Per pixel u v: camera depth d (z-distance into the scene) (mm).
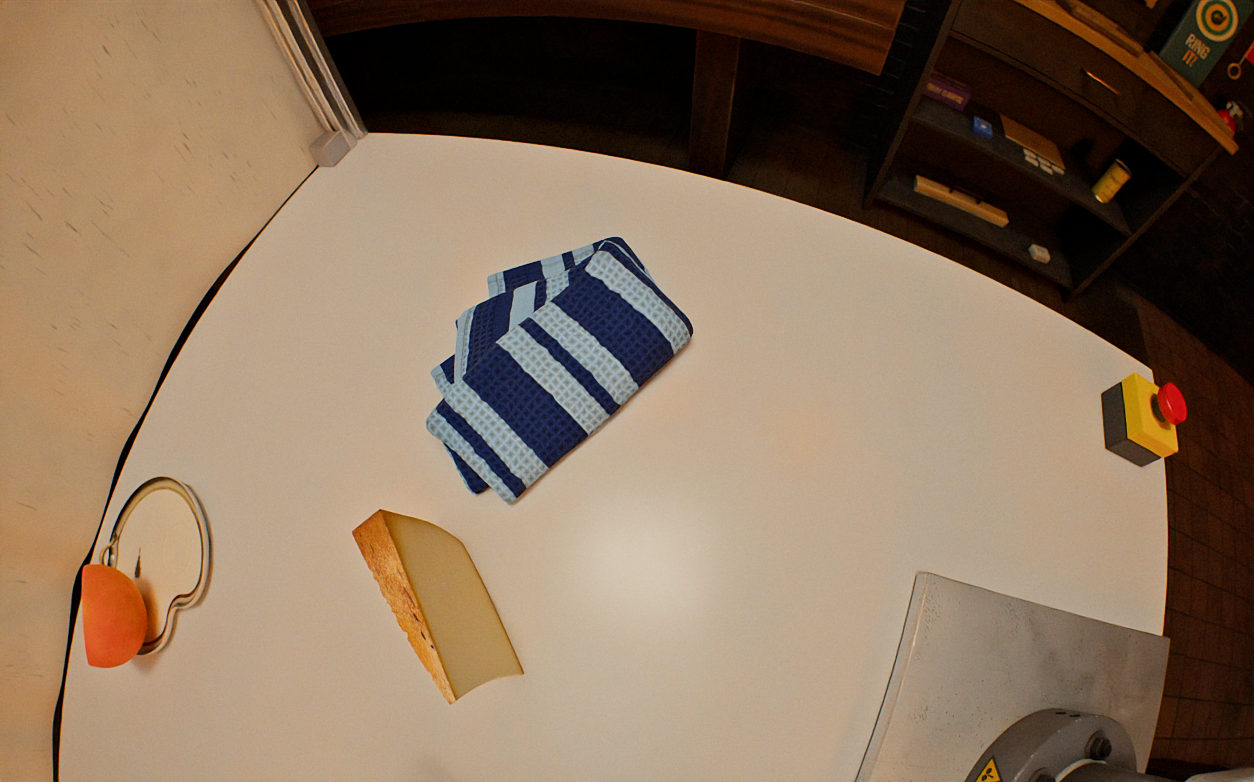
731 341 367
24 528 182
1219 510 1032
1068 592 287
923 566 301
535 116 1655
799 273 395
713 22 859
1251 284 939
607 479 325
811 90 1435
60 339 212
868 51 791
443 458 328
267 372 356
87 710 202
